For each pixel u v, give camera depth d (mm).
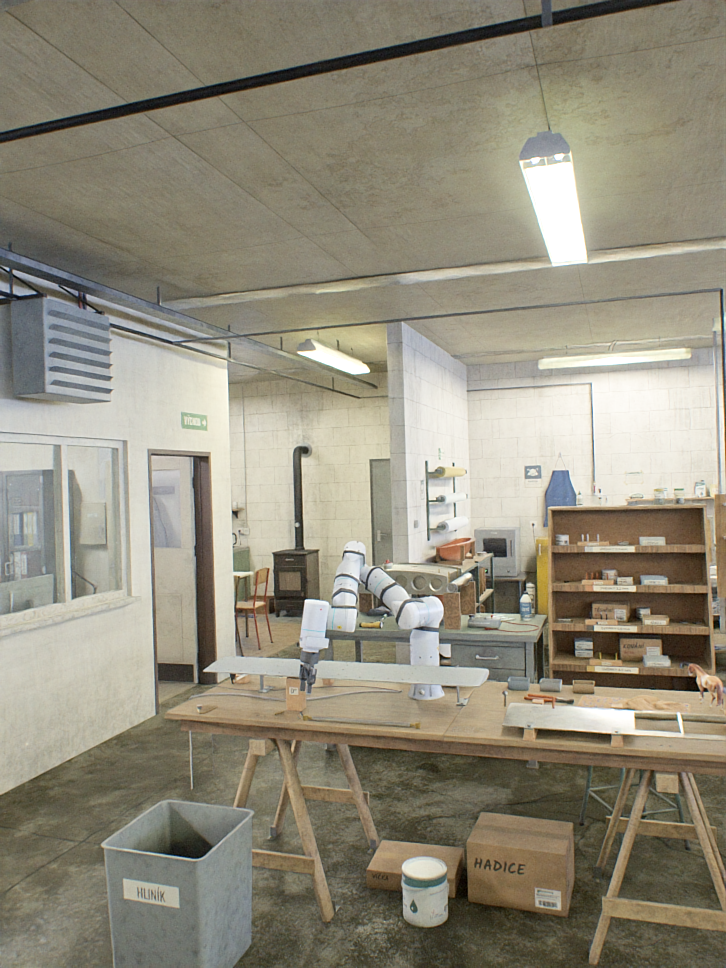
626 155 3442
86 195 3700
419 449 7388
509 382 9642
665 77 2754
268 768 4676
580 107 2981
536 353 8957
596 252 4932
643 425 9142
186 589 6738
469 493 9771
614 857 3450
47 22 2346
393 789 4301
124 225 4144
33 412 4717
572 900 3109
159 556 6812
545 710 2897
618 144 3322
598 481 9311
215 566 6785
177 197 3769
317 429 10469
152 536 5874
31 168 3429
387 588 3353
